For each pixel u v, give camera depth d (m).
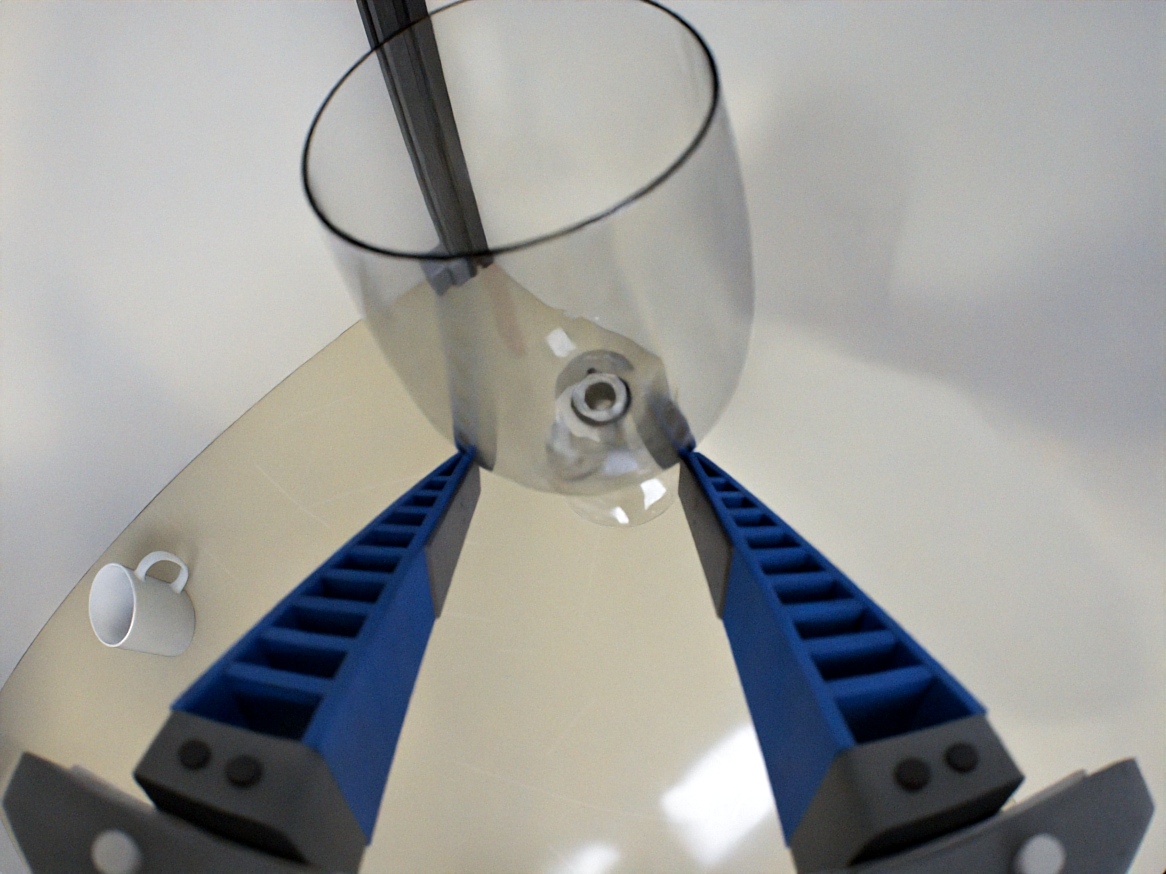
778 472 0.390
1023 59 0.090
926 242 0.172
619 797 0.384
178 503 0.500
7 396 0.276
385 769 0.067
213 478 0.511
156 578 0.424
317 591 0.082
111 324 0.341
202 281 0.393
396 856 0.361
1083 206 0.104
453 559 0.116
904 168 0.158
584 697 0.420
